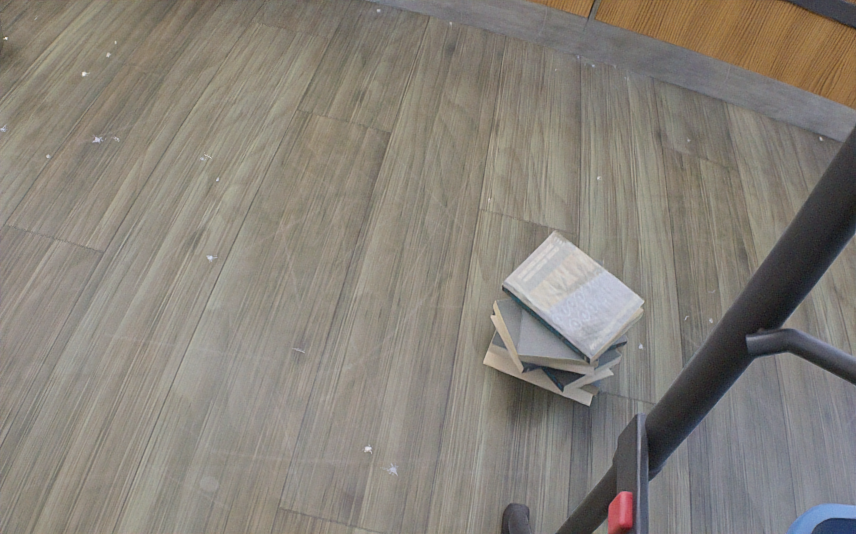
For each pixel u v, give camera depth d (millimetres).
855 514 723
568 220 1307
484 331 1110
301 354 1019
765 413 1114
